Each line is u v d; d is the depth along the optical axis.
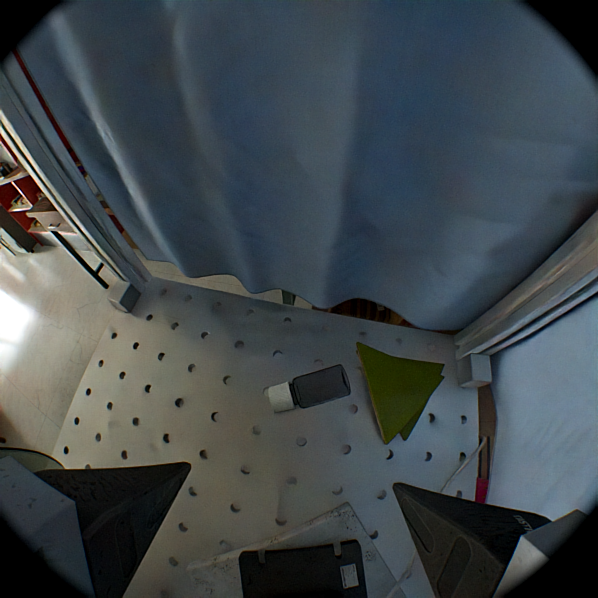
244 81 0.119
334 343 0.301
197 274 0.356
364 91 0.103
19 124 0.099
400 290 0.288
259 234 0.250
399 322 0.867
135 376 0.270
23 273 1.506
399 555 0.147
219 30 0.087
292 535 0.160
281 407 0.233
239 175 0.185
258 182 0.195
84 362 1.061
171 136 0.173
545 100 0.068
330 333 0.309
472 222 0.164
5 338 1.097
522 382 0.193
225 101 0.129
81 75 0.109
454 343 0.292
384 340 0.301
